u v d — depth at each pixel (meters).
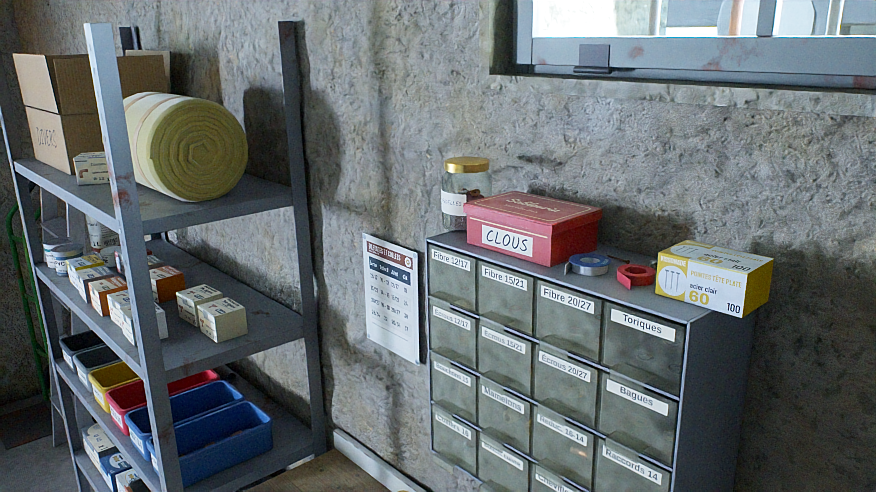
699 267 0.737
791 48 0.762
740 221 0.815
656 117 0.865
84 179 1.643
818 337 0.776
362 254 1.460
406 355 1.390
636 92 0.879
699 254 0.759
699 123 0.827
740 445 0.881
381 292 1.408
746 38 0.796
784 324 0.802
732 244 0.828
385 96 1.281
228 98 1.768
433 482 1.443
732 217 0.821
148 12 2.040
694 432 0.773
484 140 1.105
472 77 1.099
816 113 0.727
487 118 1.091
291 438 1.745
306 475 1.583
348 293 1.535
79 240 2.700
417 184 1.259
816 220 0.751
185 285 1.896
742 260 0.737
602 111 0.925
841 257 0.742
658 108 0.863
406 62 1.208
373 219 1.401
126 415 1.713
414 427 1.451
